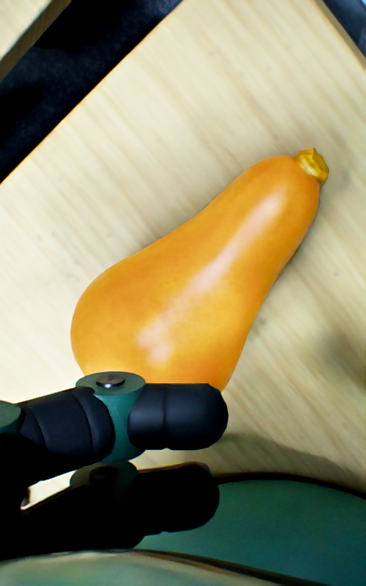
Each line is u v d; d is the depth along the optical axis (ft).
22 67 3.362
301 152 0.732
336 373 0.901
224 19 0.721
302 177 0.712
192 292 0.720
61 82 3.341
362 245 0.802
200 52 0.747
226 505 0.862
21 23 0.959
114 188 0.864
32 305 1.001
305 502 0.865
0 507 0.240
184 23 0.736
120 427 0.342
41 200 0.906
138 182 0.850
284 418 0.965
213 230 0.726
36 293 0.988
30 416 0.313
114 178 0.857
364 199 0.774
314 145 0.760
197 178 0.823
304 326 0.881
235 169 0.803
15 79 3.406
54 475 0.321
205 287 0.720
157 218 0.867
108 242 0.907
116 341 0.725
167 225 0.868
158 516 0.341
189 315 0.719
